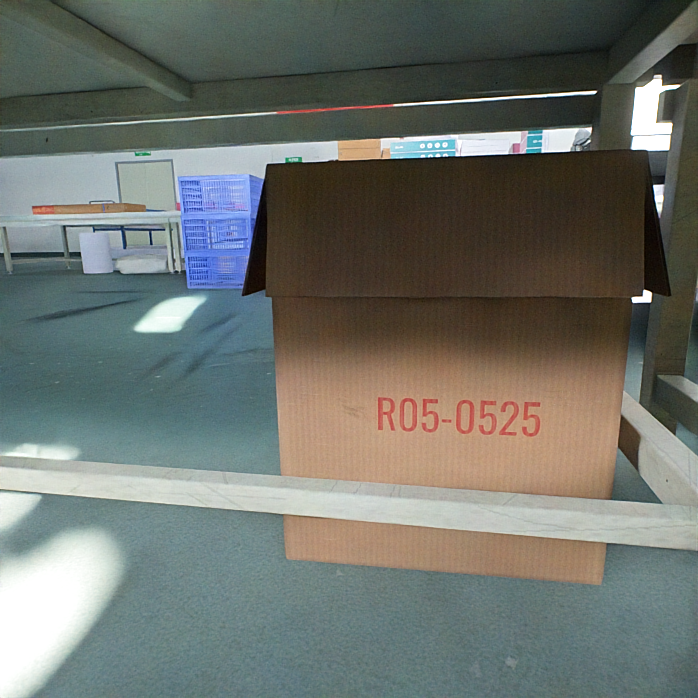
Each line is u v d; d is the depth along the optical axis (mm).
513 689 472
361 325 579
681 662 498
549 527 474
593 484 580
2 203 12658
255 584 621
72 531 740
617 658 504
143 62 768
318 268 542
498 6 627
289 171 550
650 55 663
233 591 609
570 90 822
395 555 640
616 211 498
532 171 512
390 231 531
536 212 510
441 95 840
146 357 1812
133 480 551
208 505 540
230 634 543
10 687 484
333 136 929
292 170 550
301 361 600
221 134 966
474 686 476
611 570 635
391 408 597
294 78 876
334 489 516
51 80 887
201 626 555
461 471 601
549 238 507
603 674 486
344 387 600
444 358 573
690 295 832
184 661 510
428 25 681
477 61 818
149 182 11844
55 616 574
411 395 589
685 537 453
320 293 540
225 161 11373
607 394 555
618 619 555
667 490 540
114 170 11911
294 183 549
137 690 478
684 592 594
